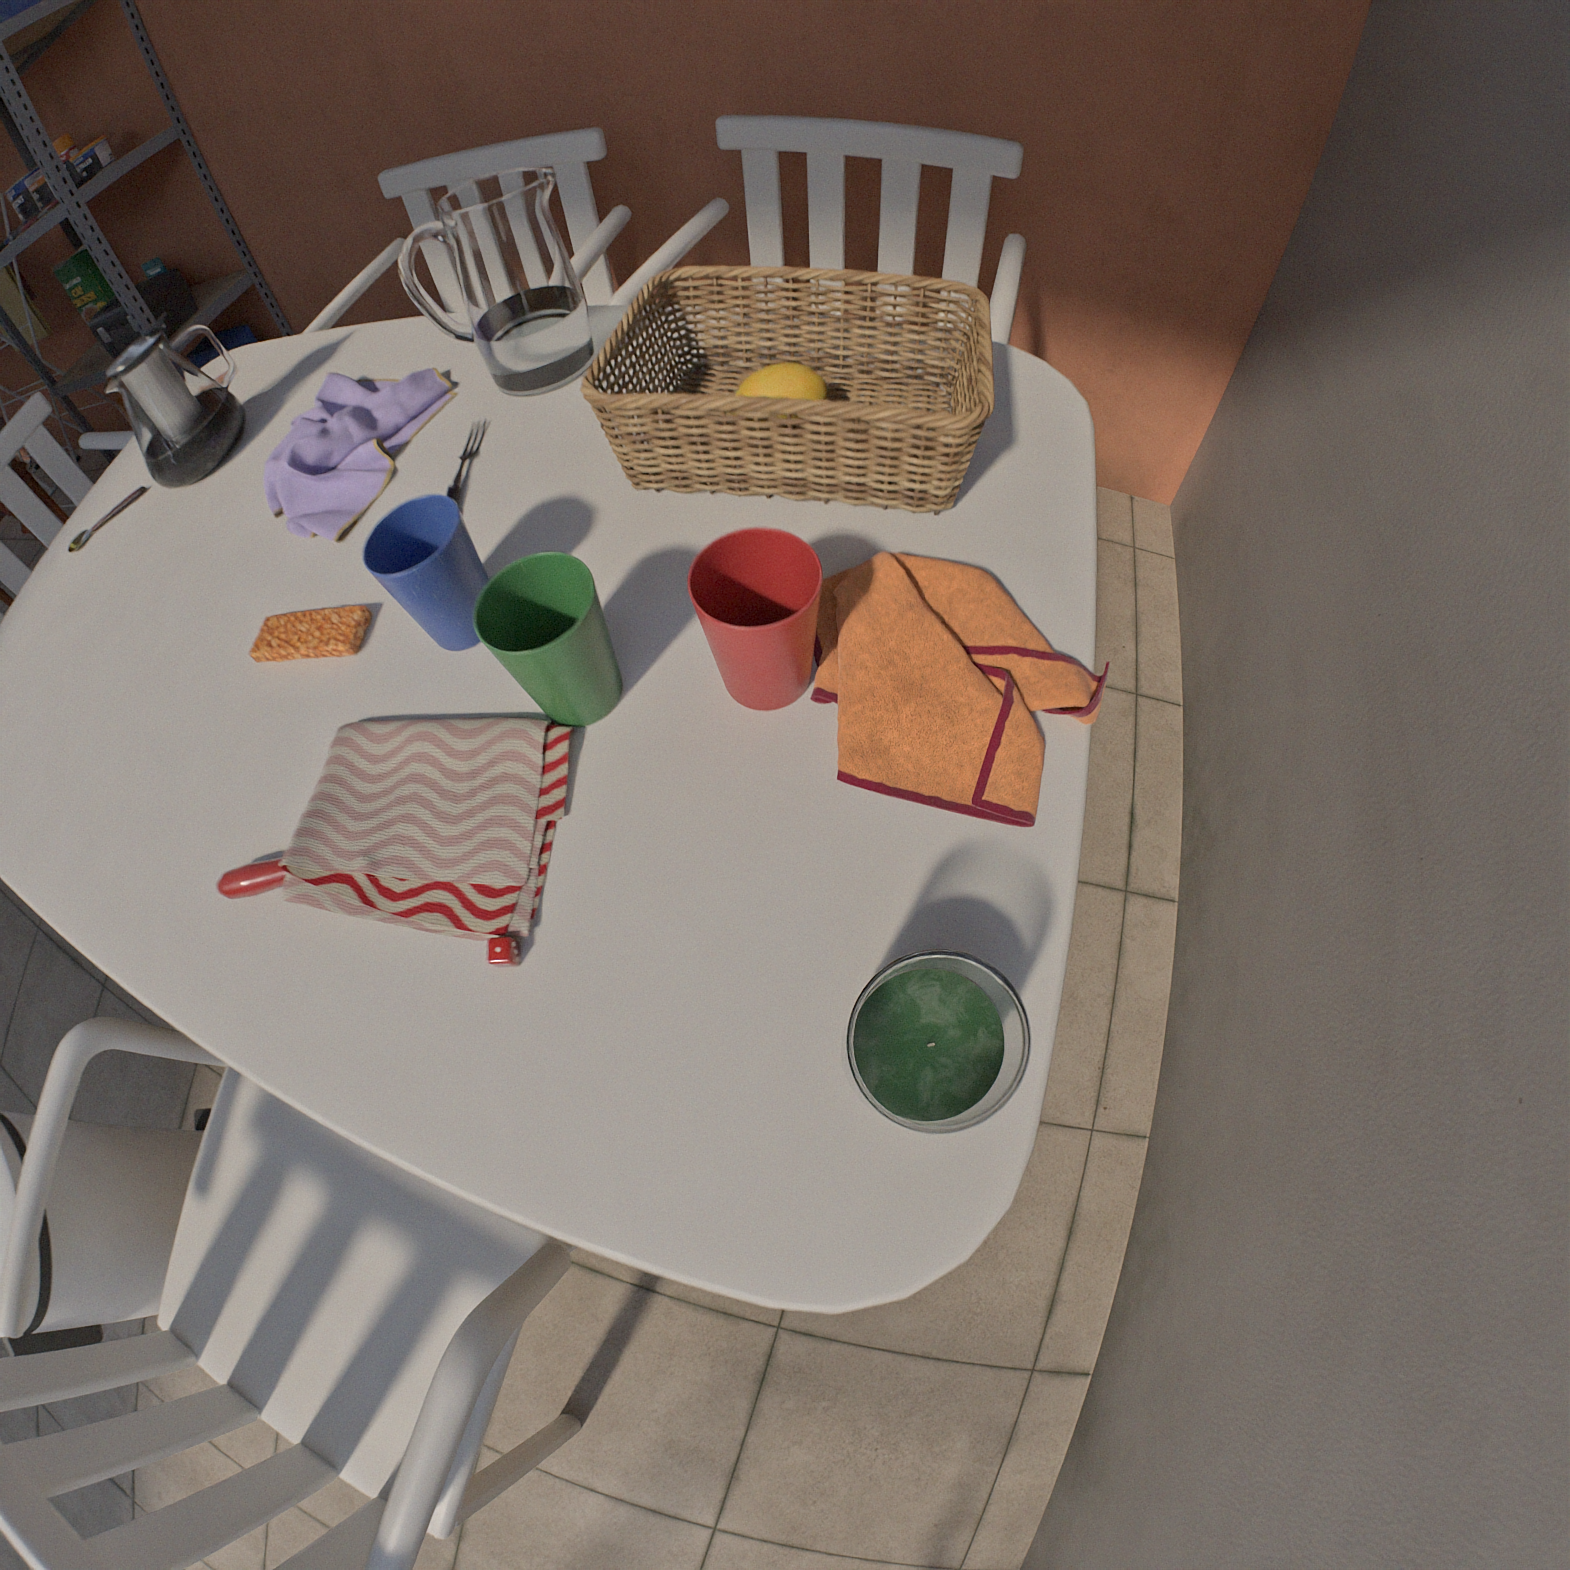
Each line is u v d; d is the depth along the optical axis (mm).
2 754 484
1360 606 678
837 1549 676
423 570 399
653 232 1182
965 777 427
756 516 528
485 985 386
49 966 1086
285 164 1002
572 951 394
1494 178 319
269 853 425
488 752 437
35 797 457
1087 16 618
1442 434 504
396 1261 545
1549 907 335
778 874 410
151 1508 550
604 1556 665
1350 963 592
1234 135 707
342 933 400
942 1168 337
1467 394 452
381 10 689
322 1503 654
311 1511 641
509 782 431
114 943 396
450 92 884
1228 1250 623
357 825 416
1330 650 743
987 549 507
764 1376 820
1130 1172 924
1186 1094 873
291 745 462
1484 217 356
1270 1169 611
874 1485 730
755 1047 369
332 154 995
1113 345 1173
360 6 671
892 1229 324
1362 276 623
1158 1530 443
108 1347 370
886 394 584
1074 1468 682
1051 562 501
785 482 508
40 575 609
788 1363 829
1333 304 712
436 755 438
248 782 450
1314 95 578
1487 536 444
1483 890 417
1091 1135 955
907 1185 334
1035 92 768
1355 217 610
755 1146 346
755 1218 330
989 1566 641
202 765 459
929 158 784
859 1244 322
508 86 880
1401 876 539
